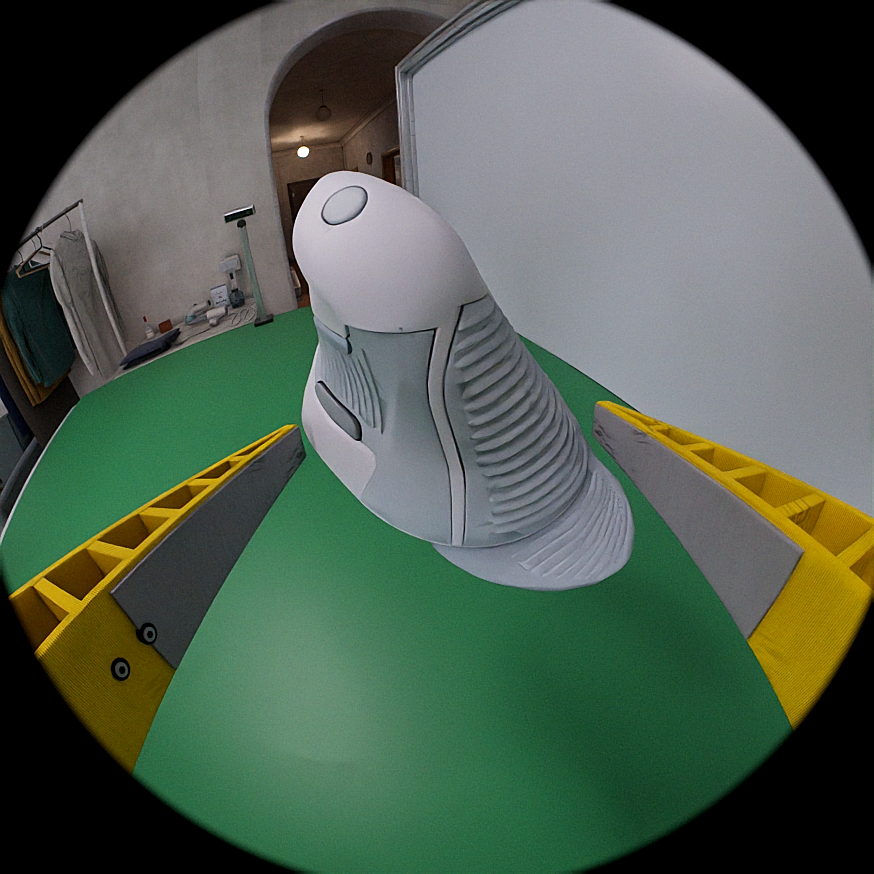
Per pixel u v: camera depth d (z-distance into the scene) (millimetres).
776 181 145
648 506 329
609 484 91
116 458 428
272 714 180
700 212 252
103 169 672
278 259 1525
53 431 897
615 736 157
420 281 53
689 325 335
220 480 60
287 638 237
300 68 1885
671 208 284
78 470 402
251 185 1208
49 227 623
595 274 449
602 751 150
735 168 180
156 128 721
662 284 350
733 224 221
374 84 2795
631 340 435
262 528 330
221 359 703
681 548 280
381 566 297
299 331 783
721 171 198
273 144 4809
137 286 1165
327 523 337
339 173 54
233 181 1145
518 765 153
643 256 358
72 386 1113
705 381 339
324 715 186
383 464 80
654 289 365
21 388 658
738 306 261
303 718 182
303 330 786
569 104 315
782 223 165
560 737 166
